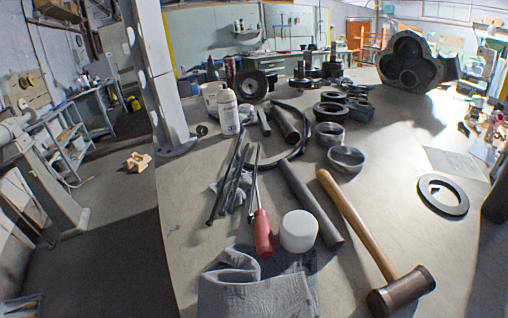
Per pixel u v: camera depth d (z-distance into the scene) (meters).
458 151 0.458
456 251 0.225
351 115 0.700
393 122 0.662
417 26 5.693
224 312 0.197
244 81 0.858
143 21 0.399
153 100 0.574
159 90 0.510
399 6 5.958
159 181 0.499
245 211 0.392
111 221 1.370
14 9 1.063
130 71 5.802
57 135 2.020
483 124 0.574
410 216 0.316
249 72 0.866
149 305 0.834
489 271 0.167
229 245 0.328
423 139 0.541
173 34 2.380
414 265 0.234
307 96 0.973
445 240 0.250
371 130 0.622
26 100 1.380
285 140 0.615
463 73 4.723
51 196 1.045
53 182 1.107
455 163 0.414
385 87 1.086
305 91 1.051
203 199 0.431
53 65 2.083
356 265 0.263
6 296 0.569
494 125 0.436
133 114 3.773
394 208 0.342
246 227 0.359
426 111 0.739
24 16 1.254
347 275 0.253
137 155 2.090
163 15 2.179
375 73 1.475
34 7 1.449
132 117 3.605
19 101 1.236
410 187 0.380
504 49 1.739
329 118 0.647
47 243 1.123
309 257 0.290
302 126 0.687
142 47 0.478
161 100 0.524
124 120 3.531
